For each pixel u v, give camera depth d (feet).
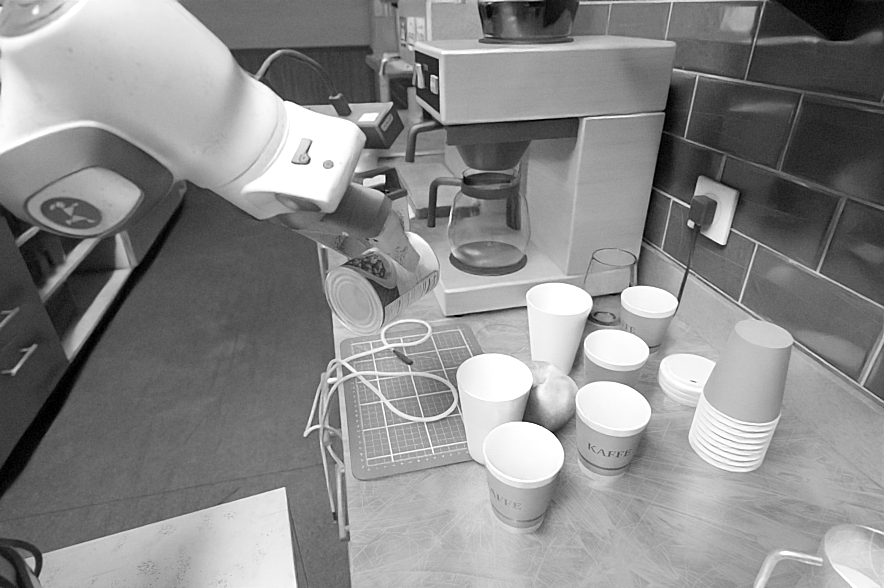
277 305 9.025
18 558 1.262
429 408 2.305
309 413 6.608
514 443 1.832
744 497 1.877
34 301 6.314
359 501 1.889
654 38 2.930
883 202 1.822
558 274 3.017
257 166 1.163
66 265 7.524
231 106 1.078
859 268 1.933
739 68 2.368
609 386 1.990
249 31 15.992
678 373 2.345
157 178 1.091
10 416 5.621
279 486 5.606
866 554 1.421
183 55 0.971
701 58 2.593
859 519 1.790
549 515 1.824
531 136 2.571
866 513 1.811
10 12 0.879
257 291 9.484
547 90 2.461
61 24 0.848
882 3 1.748
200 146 1.083
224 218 12.828
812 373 2.129
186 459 5.964
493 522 1.803
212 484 5.644
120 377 7.320
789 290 2.247
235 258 10.757
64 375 7.194
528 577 1.628
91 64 0.895
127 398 6.920
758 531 1.756
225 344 8.000
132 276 9.962
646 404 1.881
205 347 7.937
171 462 5.928
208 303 9.126
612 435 1.787
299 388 7.045
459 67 2.325
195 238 11.734
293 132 1.199
